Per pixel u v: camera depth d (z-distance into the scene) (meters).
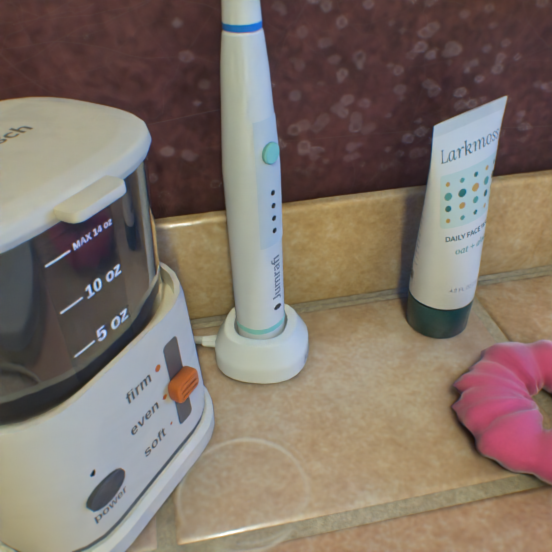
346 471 0.288
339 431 0.307
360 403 0.321
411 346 0.356
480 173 0.307
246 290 0.309
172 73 0.293
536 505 0.271
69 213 0.168
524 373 0.309
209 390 0.331
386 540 0.259
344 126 0.329
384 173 0.353
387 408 0.318
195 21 0.281
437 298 0.340
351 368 0.342
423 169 0.357
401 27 0.303
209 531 0.264
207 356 0.353
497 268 0.401
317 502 0.275
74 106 0.224
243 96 0.248
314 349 0.355
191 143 0.317
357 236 0.361
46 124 0.210
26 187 0.173
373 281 0.385
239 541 0.262
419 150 0.348
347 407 0.319
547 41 0.324
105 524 0.238
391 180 0.357
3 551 0.240
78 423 0.206
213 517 0.270
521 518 0.266
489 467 0.288
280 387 0.332
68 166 0.183
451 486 0.280
